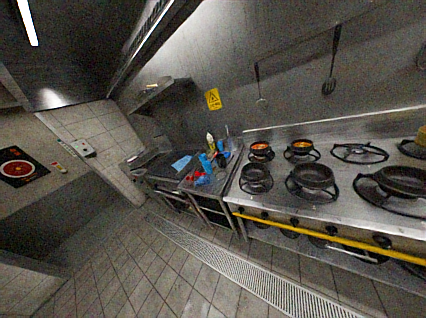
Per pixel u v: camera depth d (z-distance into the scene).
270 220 0.617
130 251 1.345
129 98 1.523
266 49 0.636
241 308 0.696
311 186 0.447
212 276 0.896
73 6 0.790
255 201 0.575
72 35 0.991
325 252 0.658
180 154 1.442
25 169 1.629
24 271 1.021
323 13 0.468
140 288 0.976
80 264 1.406
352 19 0.442
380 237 0.348
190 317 0.733
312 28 0.509
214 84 0.907
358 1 0.411
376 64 0.481
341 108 0.634
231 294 0.769
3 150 1.473
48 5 0.723
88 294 1.060
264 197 0.575
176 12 0.705
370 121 0.586
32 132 1.689
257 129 0.957
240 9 0.580
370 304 0.541
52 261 1.617
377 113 0.555
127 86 1.392
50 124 1.190
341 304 0.575
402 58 0.439
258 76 0.709
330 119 0.677
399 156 0.478
